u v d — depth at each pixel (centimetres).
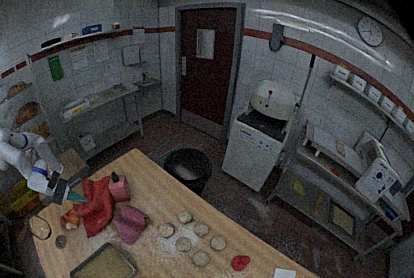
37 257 106.6
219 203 174.7
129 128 248.6
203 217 70.2
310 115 133.1
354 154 91.5
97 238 60.2
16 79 99.1
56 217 64.9
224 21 138.4
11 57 79.0
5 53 69.3
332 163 100.1
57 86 150.3
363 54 49.6
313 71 105.3
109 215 64.3
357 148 89.9
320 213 128.5
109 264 50.2
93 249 56.0
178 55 212.5
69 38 112.8
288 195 152.0
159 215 71.0
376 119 66.4
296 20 84.6
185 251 57.2
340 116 103.6
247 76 167.7
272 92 107.6
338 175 89.0
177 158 139.9
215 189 189.3
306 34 87.1
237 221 157.0
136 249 58.4
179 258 56.2
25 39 81.0
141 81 245.3
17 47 78.5
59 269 45.4
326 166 97.6
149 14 180.0
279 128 136.9
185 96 260.0
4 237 95.0
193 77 225.4
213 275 50.3
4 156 41.4
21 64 95.0
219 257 55.9
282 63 126.9
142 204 75.2
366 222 96.9
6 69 78.8
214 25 150.2
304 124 144.1
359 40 44.8
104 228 64.3
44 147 75.8
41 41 99.4
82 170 97.7
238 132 153.1
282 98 110.1
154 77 266.7
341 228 107.2
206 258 53.5
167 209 73.4
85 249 55.4
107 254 53.2
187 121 290.8
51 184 48.5
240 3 106.3
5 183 131.3
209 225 67.1
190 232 64.9
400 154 45.5
